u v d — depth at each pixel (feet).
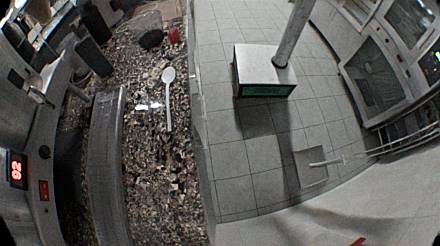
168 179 0.996
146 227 0.841
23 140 0.335
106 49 1.525
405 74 1.814
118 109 1.114
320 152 3.967
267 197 3.548
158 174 1.005
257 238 2.073
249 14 6.474
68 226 0.678
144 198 0.929
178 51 1.445
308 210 2.692
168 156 1.058
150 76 1.324
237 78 4.088
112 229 0.780
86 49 0.913
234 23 6.085
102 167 0.976
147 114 1.178
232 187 3.651
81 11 0.944
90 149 0.963
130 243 0.726
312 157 3.915
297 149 4.034
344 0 3.392
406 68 1.720
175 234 0.841
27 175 0.293
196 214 0.910
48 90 0.567
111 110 1.172
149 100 1.227
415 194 0.626
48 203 0.379
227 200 3.521
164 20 1.680
